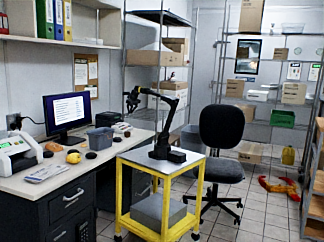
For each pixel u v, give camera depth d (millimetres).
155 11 2733
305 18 4415
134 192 2431
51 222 1432
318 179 2370
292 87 3255
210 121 2666
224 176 2340
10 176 1516
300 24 4460
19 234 1438
